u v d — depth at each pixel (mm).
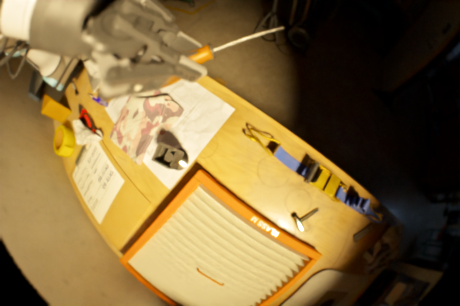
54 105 284
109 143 330
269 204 283
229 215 269
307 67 1479
